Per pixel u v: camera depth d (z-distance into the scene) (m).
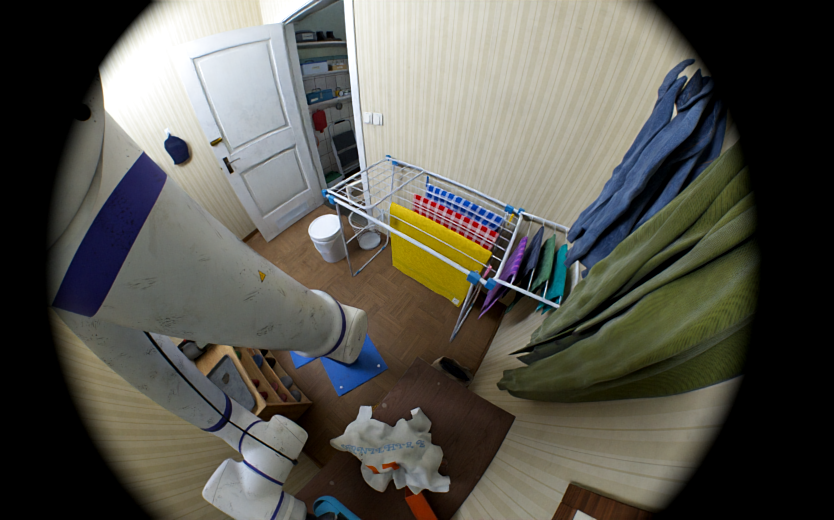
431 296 1.586
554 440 0.245
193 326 0.102
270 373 0.969
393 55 0.675
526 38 0.353
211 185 1.297
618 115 0.330
